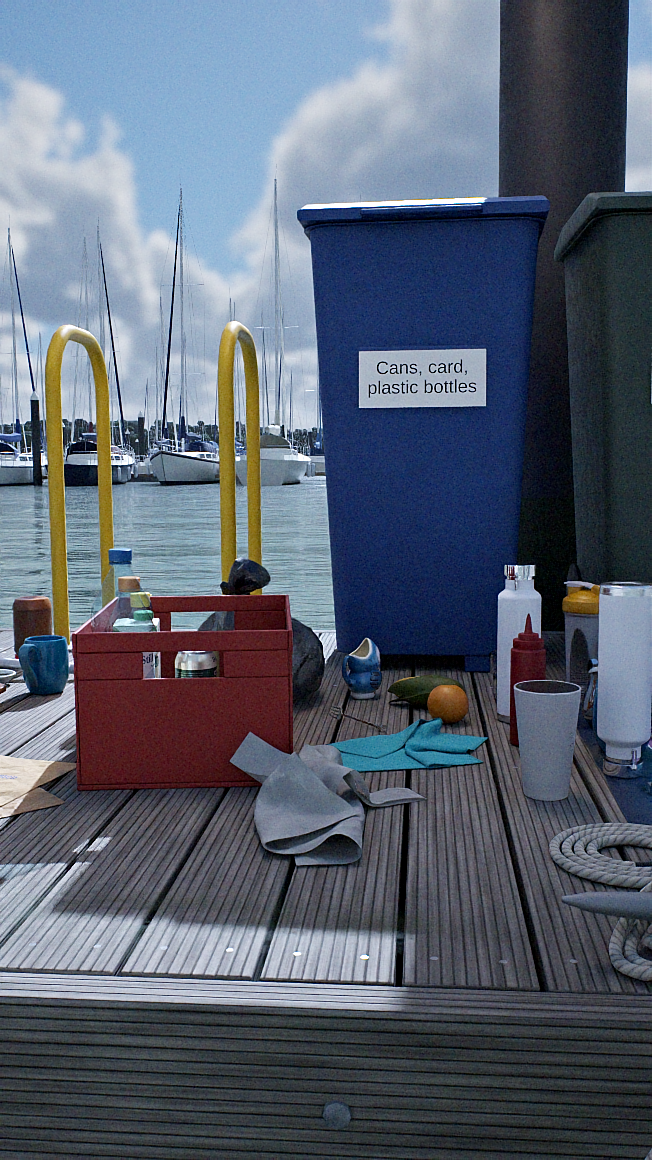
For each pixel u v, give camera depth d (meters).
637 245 2.083
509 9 2.795
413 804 1.392
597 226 2.129
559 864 1.167
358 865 1.183
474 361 2.155
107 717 1.451
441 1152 0.873
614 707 1.477
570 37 2.702
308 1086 0.877
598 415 2.217
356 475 2.225
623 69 2.779
